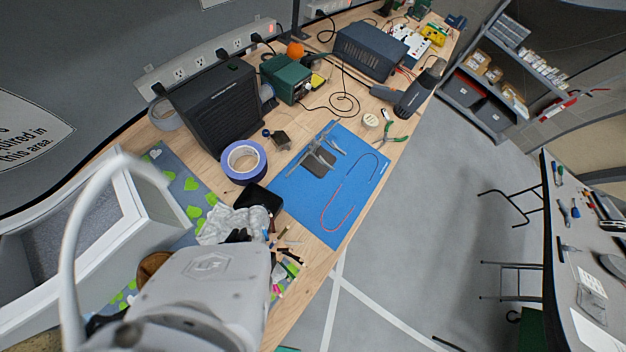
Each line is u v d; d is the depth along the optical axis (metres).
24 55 0.210
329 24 0.917
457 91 2.006
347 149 0.556
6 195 0.270
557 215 0.767
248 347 0.089
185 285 0.109
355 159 0.545
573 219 0.779
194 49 0.466
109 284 0.261
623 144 1.445
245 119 0.468
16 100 0.224
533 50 1.372
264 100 0.531
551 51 1.286
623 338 0.520
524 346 0.882
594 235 0.748
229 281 0.117
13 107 0.225
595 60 1.170
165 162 0.453
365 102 0.668
